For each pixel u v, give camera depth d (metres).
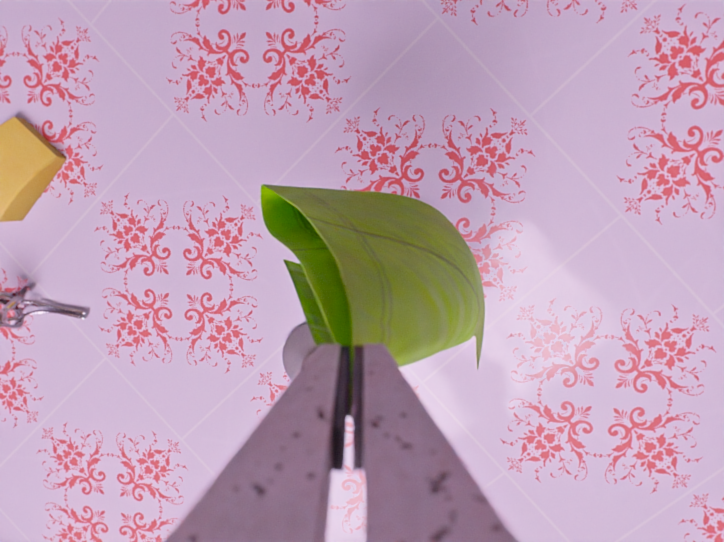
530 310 0.390
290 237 0.253
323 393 0.087
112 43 0.409
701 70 0.351
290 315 0.418
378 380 0.092
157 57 0.405
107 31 0.408
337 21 0.382
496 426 0.406
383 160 0.391
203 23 0.396
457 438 0.412
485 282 0.392
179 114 0.409
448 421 0.411
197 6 0.395
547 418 0.399
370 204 0.283
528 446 0.404
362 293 0.140
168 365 0.441
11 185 0.408
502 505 0.414
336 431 0.079
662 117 0.359
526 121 0.372
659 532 0.398
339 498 0.434
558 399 0.396
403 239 0.224
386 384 0.091
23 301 0.436
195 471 0.451
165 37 0.402
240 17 0.392
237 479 0.064
